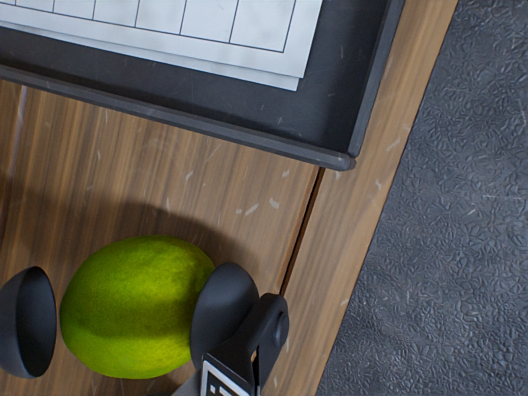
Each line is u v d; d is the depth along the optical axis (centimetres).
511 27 12.2
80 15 16.6
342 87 13.6
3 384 21.3
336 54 13.6
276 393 16.1
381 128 13.8
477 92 12.7
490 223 12.9
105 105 11.0
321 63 13.8
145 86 16.2
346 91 13.6
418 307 13.9
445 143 13.1
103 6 16.2
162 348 12.0
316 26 13.7
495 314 13.1
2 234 20.6
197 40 15.0
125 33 16.0
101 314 11.6
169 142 16.6
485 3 12.4
